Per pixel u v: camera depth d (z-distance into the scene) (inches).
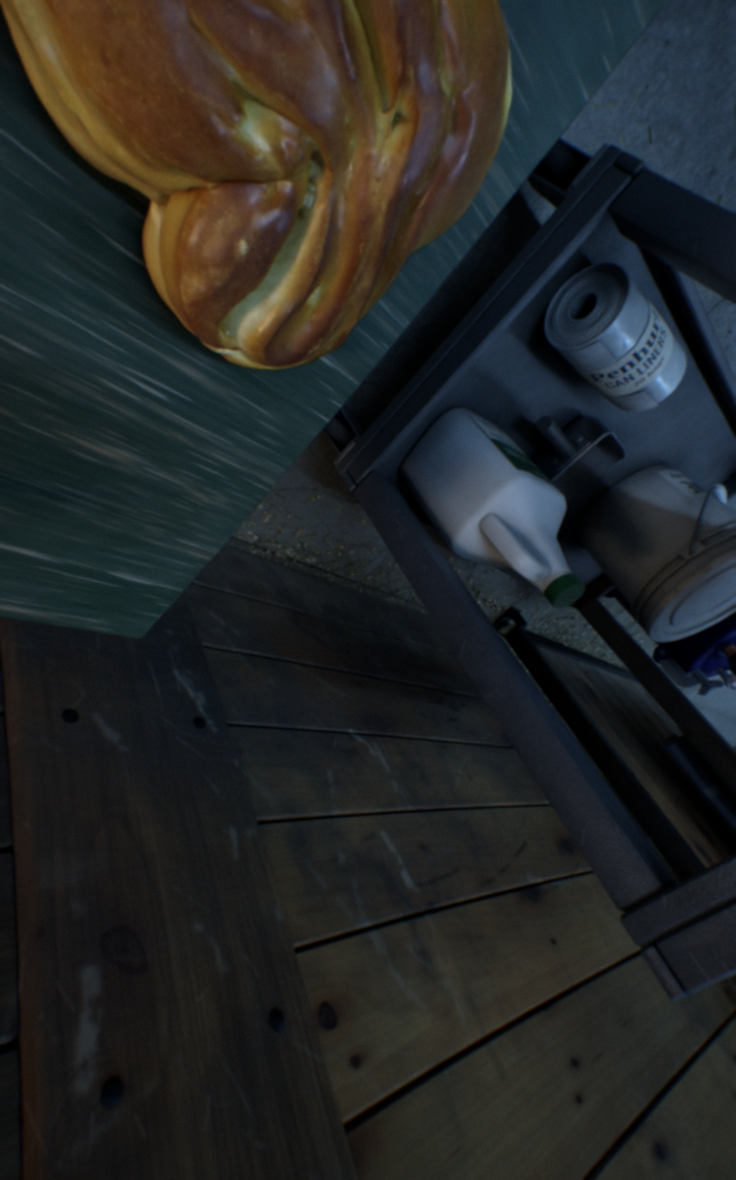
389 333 11.74
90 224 8.75
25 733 23.24
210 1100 19.60
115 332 9.82
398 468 35.23
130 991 19.93
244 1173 19.09
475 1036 29.55
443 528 32.08
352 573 53.20
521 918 38.22
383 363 38.78
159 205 8.33
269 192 7.72
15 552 12.02
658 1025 40.92
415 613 61.64
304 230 8.27
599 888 48.03
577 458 37.31
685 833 60.43
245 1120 19.92
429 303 37.13
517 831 45.15
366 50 7.23
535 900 40.65
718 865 19.21
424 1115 25.17
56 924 19.77
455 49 7.52
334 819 32.38
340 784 34.60
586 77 10.10
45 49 6.62
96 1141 17.31
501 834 43.27
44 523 11.79
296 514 45.13
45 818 21.61
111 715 26.19
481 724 53.86
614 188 27.01
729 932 18.74
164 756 26.55
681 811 64.71
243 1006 21.97
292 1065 21.89
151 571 13.72
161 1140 18.23
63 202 8.49
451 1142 25.28
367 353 11.85
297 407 12.08
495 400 34.49
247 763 30.73
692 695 131.94
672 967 19.41
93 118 7.00
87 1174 16.83
